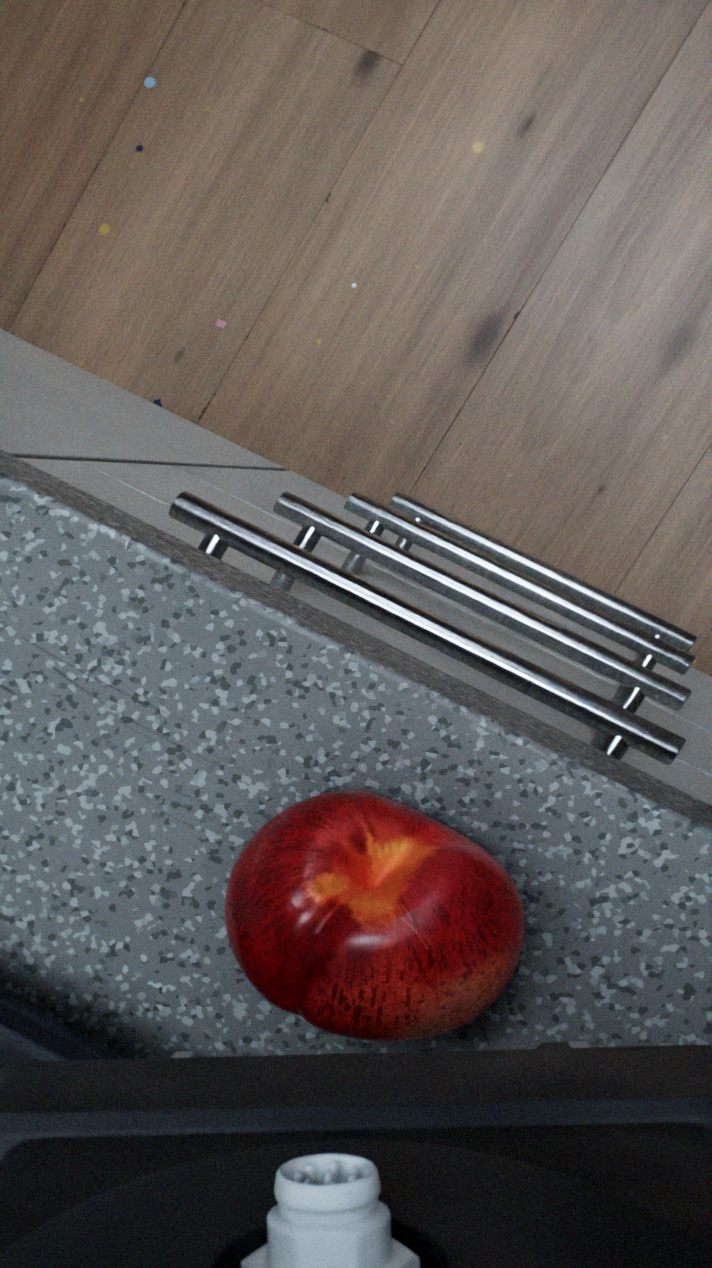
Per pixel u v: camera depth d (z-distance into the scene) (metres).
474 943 0.406
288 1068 0.205
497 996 0.424
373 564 0.948
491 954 0.410
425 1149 0.130
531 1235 0.116
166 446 1.038
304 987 0.409
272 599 0.485
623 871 0.456
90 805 0.486
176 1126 0.188
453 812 0.464
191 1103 0.191
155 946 0.486
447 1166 0.127
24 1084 0.201
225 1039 0.485
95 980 0.491
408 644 0.745
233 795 0.477
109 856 0.486
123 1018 0.491
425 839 0.429
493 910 0.411
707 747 0.856
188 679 0.476
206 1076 0.202
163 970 0.486
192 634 0.474
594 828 0.457
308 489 1.171
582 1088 0.193
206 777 0.478
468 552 0.856
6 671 0.487
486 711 0.469
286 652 0.469
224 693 0.474
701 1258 0.127
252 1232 0.113
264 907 0.412
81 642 0.482
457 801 0.464
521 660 0.569
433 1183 0.123
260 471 1.142
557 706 0.566
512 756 0.459
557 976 0.463
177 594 0.474
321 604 0.742
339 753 0.469
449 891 0.406
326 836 0.418
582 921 0.460
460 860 0.415
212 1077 0.202
